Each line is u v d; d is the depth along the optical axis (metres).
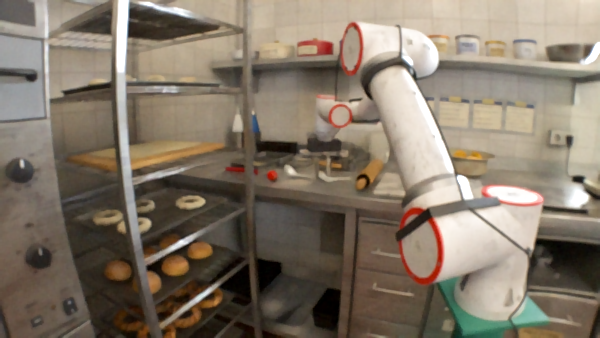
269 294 1.604
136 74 1.179
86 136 1.047
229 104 1.888
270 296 1.586
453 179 0.436
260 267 1.842
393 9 1.488
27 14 0.359
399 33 0.614
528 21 1.210
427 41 0.631
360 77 0.615
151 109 1.344
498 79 1.337
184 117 1.548
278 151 1.712
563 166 1.241
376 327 1.117
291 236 1.977
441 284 0.574
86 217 0.836
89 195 1.023
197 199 1.021
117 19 0.514
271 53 1.559
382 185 1.099
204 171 1.385
